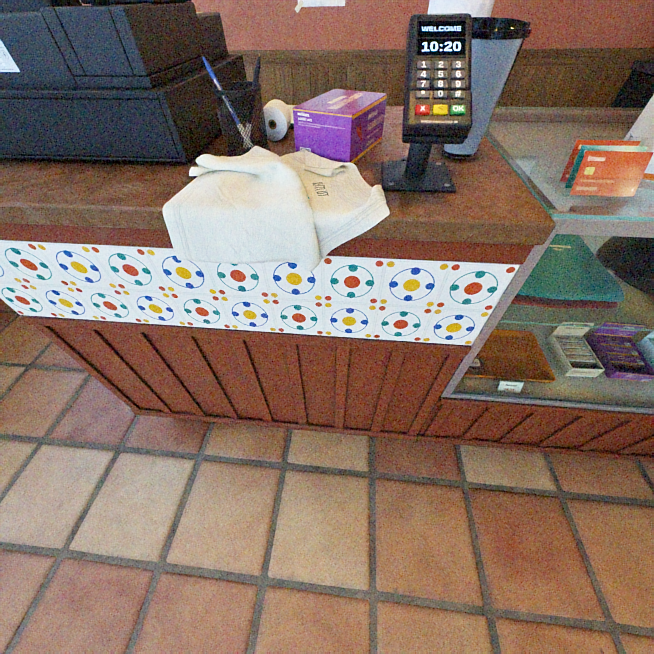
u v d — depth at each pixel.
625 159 0.393
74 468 1.057
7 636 0.780
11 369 1.344
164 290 0.573
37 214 0.442
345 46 1.414
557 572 0.851
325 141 0.494
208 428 1.153
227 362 0.767
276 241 0.415
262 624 0.789
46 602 0.824
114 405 1.219
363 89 1.528
